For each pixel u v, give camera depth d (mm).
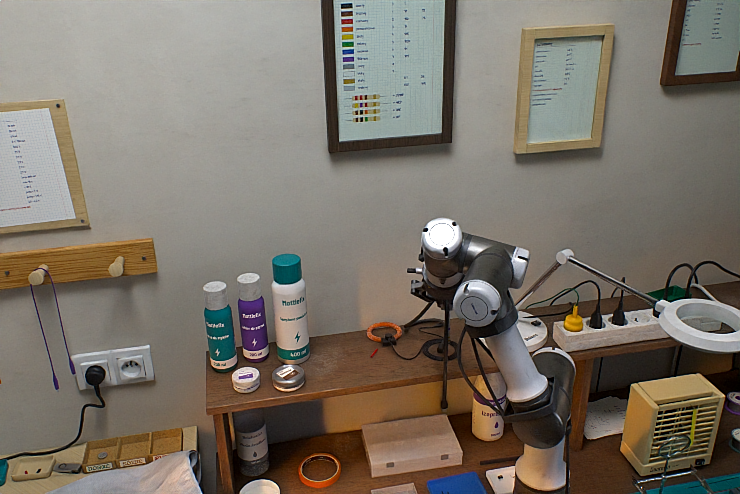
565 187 1502
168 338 1447
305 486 1450
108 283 1370
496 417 1534
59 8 1156
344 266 1466
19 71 1182
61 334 1393
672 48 1399
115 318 1404
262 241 1403
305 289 1346
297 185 1371
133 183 1300
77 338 1404
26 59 1177
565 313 1547
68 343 1404
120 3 1172
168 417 1526
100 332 1409
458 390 1668
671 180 1552
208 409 1267
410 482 1453
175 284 1401
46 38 1170
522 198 1490
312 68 1284
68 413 1469
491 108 1391
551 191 1498
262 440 1452
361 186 1400
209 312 1313
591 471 1471
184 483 1312
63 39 1176
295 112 1311
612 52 1397
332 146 1332
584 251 1581
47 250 1303
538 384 974
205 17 1210
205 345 1472
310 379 1339
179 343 1457
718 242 1652
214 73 1251
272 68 1269
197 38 1221
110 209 1311
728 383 1742
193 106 1267
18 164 1235
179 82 1244
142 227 1339
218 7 1207
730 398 1639
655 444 1490
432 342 1445
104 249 1322
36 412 1452
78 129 1241
